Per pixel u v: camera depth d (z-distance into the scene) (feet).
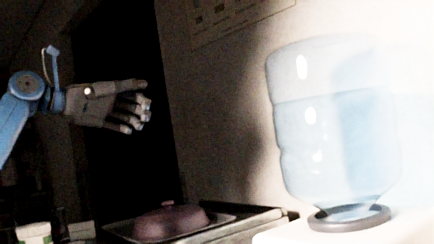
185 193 6.296
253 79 4.697
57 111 2.972
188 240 3.500
